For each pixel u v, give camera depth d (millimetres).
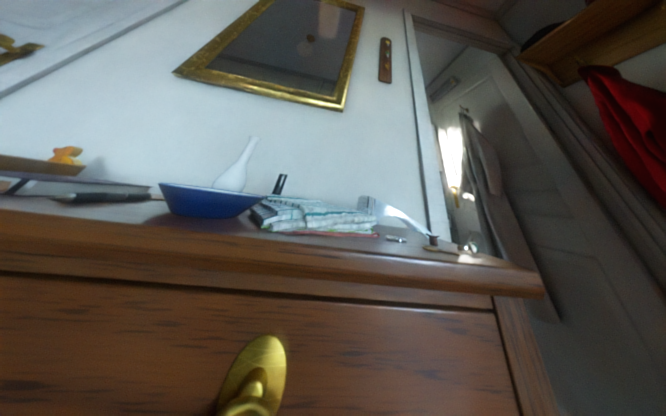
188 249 124
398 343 130
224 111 486
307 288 137
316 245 143
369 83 695
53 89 419
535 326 805
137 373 100
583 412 633
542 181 912
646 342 556
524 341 146
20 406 88
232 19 734
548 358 744
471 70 1787
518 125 1107
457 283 149
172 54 559
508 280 159
